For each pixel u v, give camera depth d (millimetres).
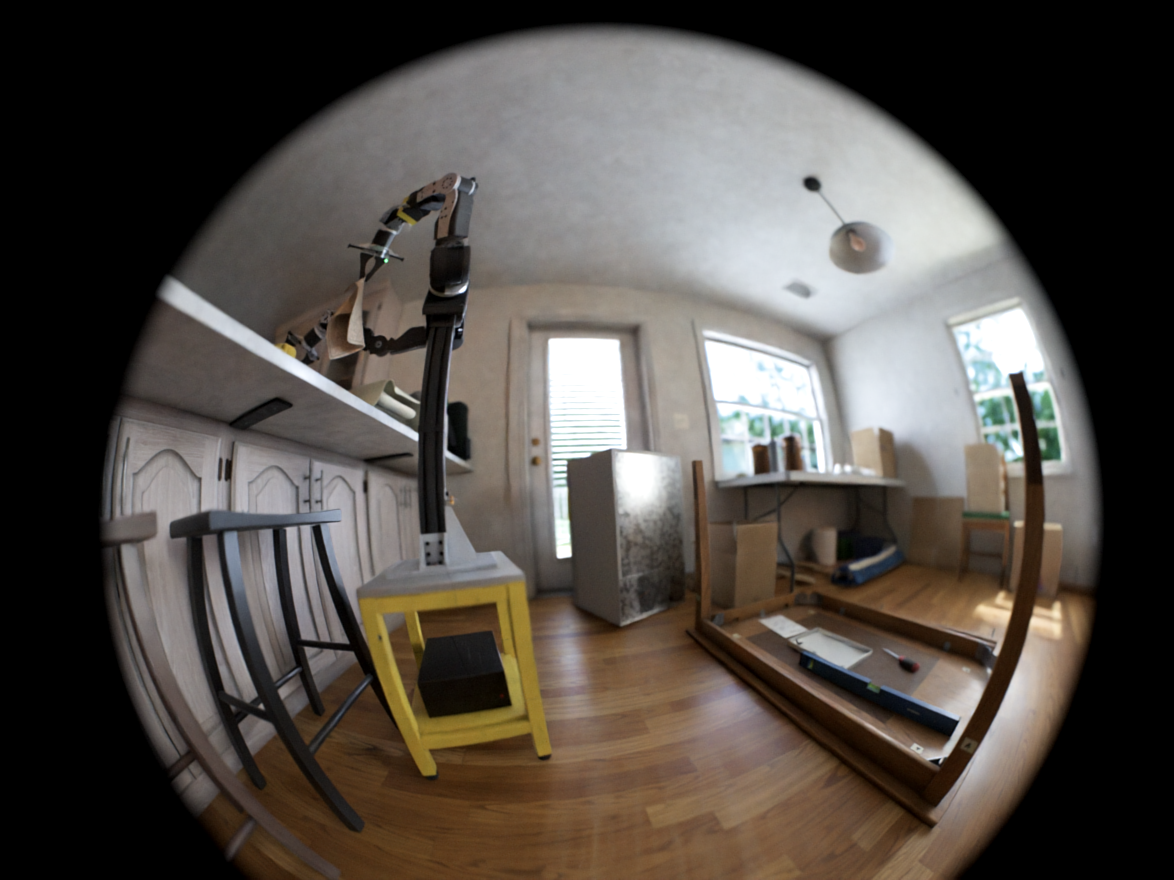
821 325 1981
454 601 462
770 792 353
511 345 1770
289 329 1074
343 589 519
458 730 470
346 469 856
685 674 896
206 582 202
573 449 2001
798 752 435
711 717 651
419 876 160
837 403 2359
